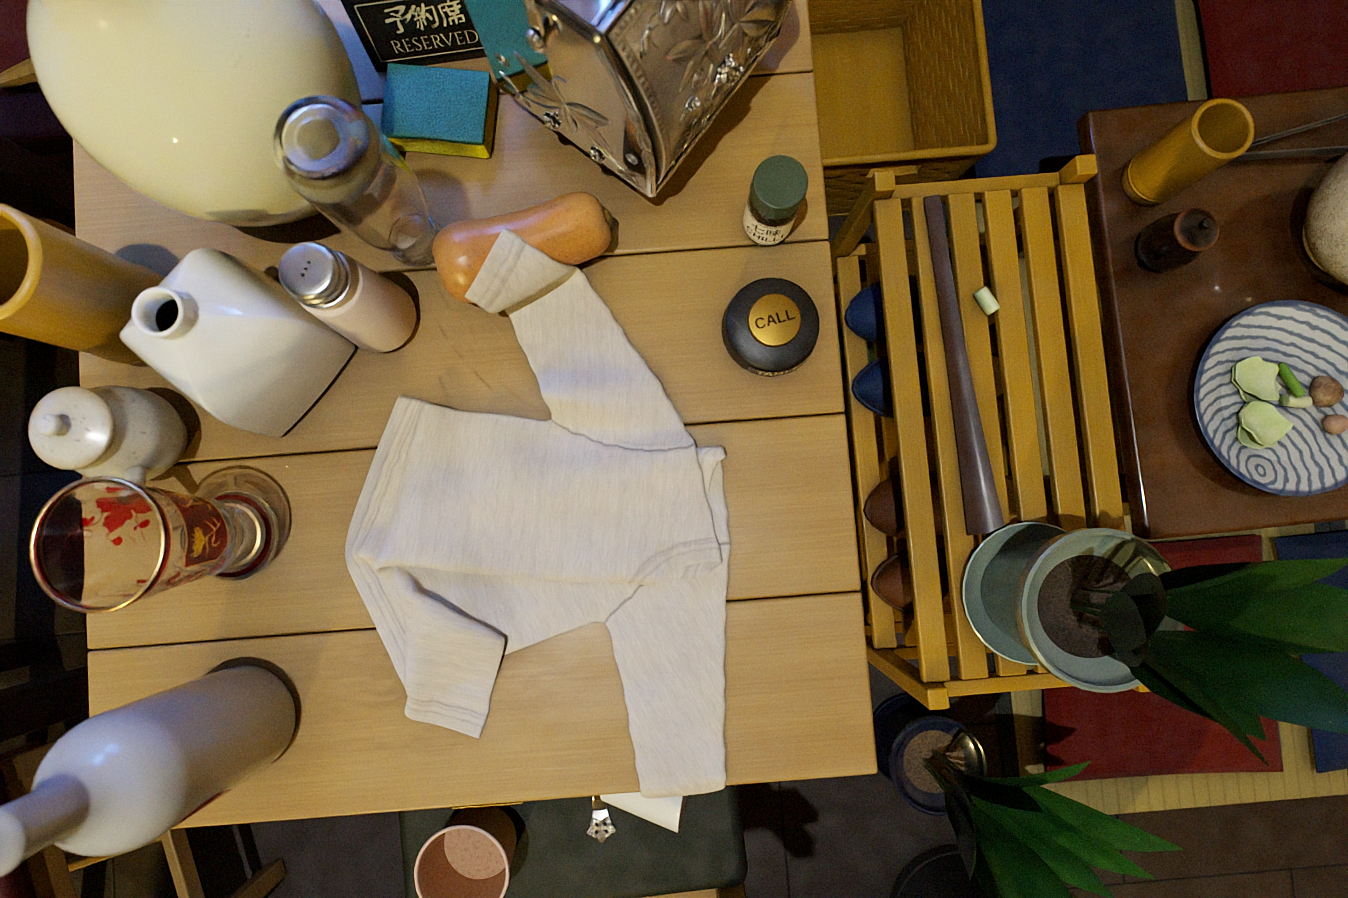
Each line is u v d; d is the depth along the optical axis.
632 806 0.676
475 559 0.494
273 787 0.500
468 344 0.518
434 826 0.747
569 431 0.511
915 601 0.758
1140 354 0.889
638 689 0.502
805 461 0.514
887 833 1.180
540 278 0.486
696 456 0.500
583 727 0.503
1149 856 1.179
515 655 0.506
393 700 0.504
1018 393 0.769
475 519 0.496
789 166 0.454
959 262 0.778
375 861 1.176
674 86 0.403
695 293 0.521
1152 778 1.182
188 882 0.987
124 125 0.373
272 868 1.145
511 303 0.492
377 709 0.503
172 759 0.382
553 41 0.385
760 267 0.522
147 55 0.355
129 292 0.459
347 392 0.516
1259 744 1.142
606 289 0.521
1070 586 0.640
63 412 0.435
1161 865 1.178
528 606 0.505
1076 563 0.642
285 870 1.173
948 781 1.036
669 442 0.505
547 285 0.497
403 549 0.479
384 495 0.509
